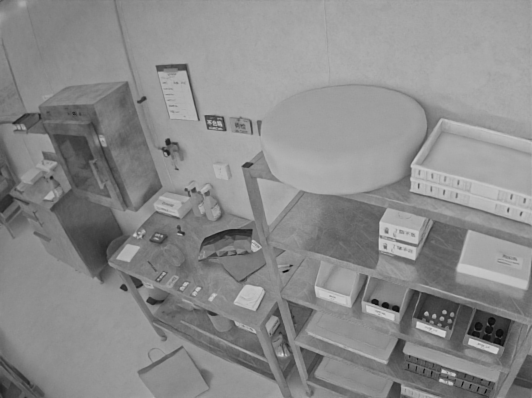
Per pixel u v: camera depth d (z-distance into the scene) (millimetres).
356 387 2219
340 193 1140
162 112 1918
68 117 1847
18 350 2615
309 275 1765
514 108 1256
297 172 1114
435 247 1427
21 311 2885
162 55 1627
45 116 1938
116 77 1836
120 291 3002
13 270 3237
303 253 1453
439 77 1288
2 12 1659
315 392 2451
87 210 2687
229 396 2433
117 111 1853
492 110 1297
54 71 1970
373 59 1330
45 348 2638
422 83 1330
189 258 2069
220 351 2387
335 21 1262
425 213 1108
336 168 1075
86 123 1772
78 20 1584
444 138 1238
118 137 1932
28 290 3047
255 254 2059
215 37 1468
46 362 2554
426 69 1284
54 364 2546
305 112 1227
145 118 1935
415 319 1535
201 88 1708
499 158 1167
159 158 2212
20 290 3052
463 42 1157
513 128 1312
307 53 1401
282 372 2195
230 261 2006
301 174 1110
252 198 1347
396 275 1350
